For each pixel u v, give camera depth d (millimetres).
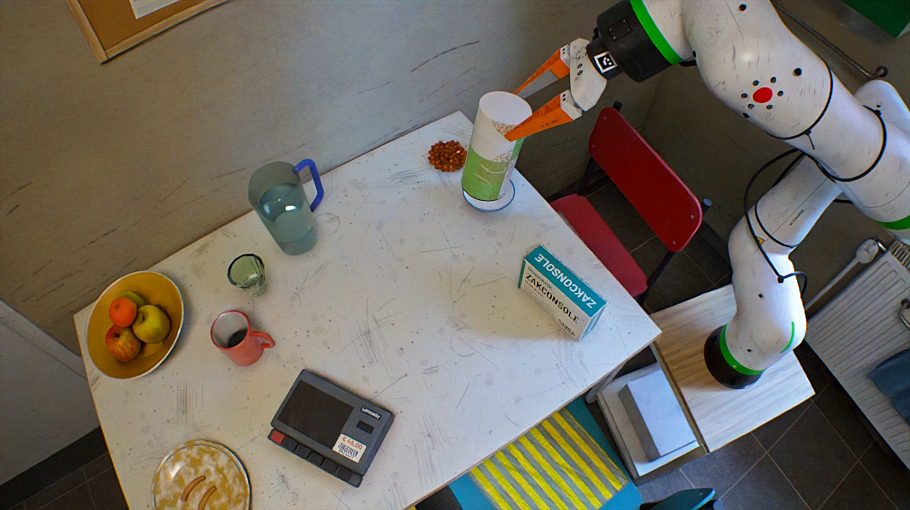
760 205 958
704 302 1191
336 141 1208
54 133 745
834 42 1160
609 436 1663
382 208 1196
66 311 1044
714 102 1674
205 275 1107
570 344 1034
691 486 1569
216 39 830
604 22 580
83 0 616
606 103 1772
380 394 982
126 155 883
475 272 1114
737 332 990
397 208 1196
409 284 1099
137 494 862
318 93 1069
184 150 966
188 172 1012
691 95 1751
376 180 1237
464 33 1170
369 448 880
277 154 1130
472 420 958
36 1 581
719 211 1917
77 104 739
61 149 776
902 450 1393
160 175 971
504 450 1207
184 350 1018
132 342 942
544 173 1903
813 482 1545
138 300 984
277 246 1145
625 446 1505
